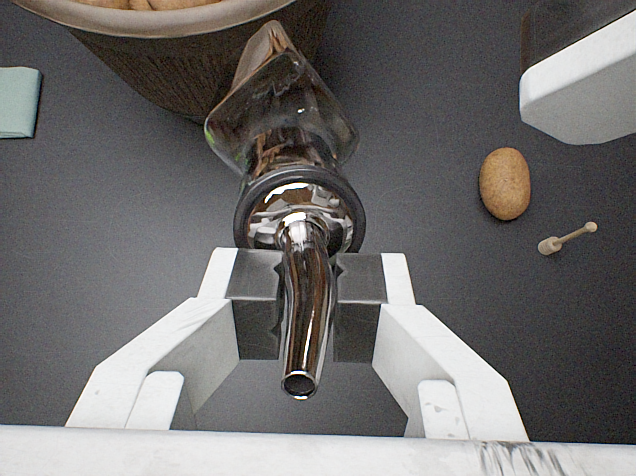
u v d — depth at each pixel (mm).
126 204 612
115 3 464
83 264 590
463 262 607
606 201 636
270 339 87
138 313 576
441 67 682
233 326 84
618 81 51
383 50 686
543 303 596
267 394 557
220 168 630
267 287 83
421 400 63
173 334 72
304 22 427
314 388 60
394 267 88
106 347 565
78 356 561
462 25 702
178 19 327
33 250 592
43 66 661
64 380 553
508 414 61
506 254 612
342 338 87
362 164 638
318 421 551
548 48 56
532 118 61
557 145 655
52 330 568
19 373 554
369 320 83
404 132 653
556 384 571
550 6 57
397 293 82
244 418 549
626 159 653
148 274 589
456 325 586
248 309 82
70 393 550
